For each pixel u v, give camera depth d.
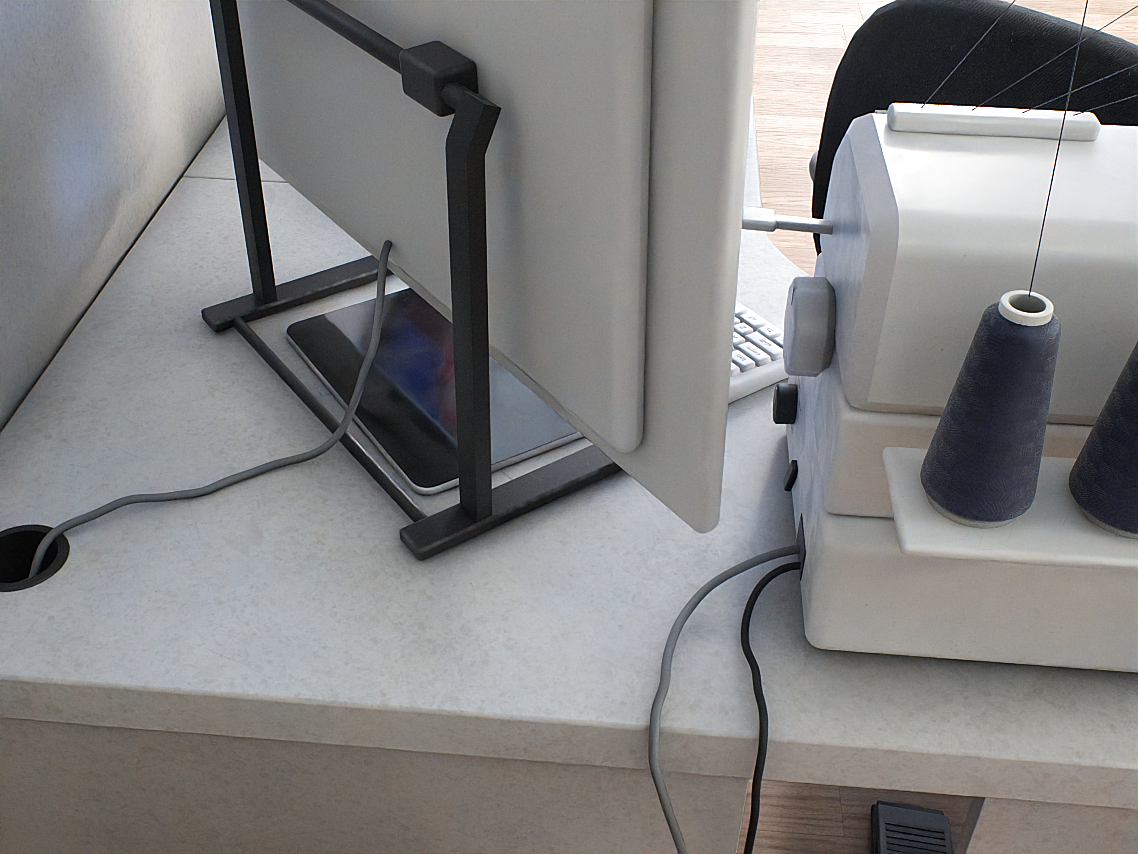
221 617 0.801
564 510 0.888
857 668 0.776
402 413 0.960
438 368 1.008
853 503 0.727
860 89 1.349
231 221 1.210
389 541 0.860
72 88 1.039
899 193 0.647
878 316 0.653
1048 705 0.756
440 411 0.963
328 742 0.771
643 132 0.633
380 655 0.778
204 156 1.319
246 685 0.758
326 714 0.755
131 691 0.758
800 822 1.555
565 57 0.643
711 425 0.706
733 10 0.559
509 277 0.786
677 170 0.635
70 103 1.037
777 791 1.590
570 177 0.683
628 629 0.799
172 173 1.269
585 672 0.770
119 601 0.811
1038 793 0.742
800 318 0.731
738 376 0.989
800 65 3.482
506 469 0.922
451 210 0.732
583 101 0.644
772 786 1.596
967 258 0.628
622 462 0.801
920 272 0.634
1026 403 0.580
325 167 0.967
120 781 0.863
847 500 0.726
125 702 0.764
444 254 0.852
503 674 0.768
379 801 0.852
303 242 1.180
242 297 1.078
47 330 1.023
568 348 0.759
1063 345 0.652
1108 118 1.147
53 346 1.035
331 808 0.861
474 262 0.739
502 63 0.695
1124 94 1.125
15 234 0.961
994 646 0.758
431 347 1.031
